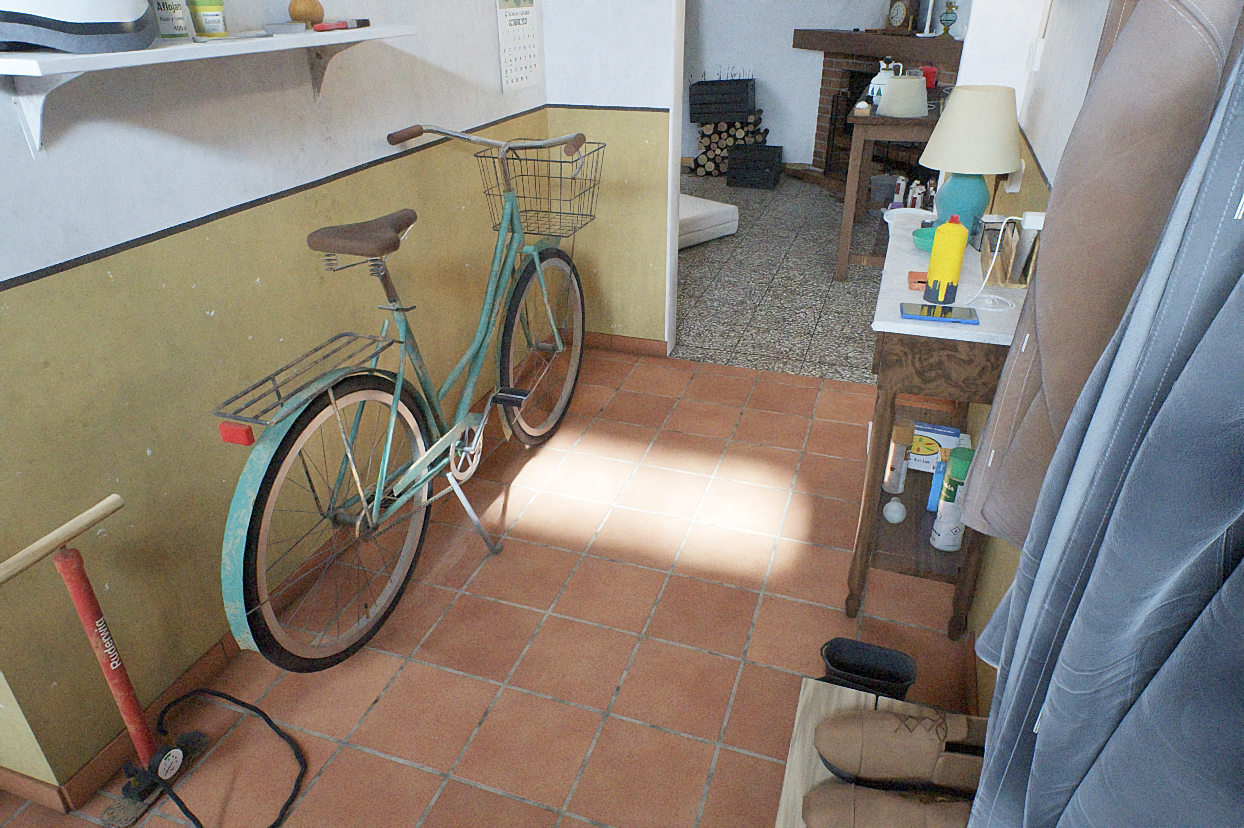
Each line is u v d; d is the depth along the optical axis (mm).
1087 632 545
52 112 1367
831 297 4125
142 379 1609
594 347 3587
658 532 2393
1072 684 567
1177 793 525
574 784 1652
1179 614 555
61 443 1471
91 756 1635
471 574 2233
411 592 2170
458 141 2591
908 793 1017
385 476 2032
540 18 3003
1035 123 2270
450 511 2498
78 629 1563
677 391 3207
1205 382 458
